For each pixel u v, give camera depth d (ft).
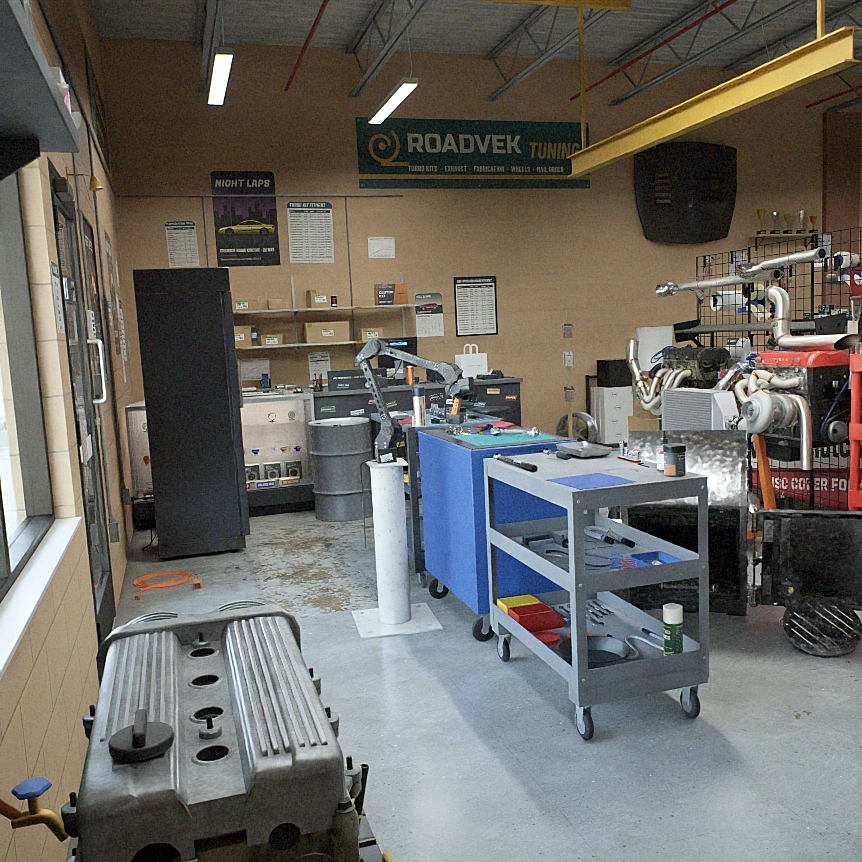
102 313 17.202
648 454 12.533
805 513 11.100
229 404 17.721
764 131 32.302
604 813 7.857
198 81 26.174
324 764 2.423
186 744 2.666
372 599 14.513
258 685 2.885
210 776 2.463
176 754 2.496
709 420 15.512
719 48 24.478
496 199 29.427
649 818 7.742
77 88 15.977
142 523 20.940
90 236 15.794
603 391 30.246
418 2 19.911
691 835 7.457
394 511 12.893
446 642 12.347
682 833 7.492
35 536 8.885
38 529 9.223
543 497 9.477
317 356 28.162
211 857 2.385
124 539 17.736
